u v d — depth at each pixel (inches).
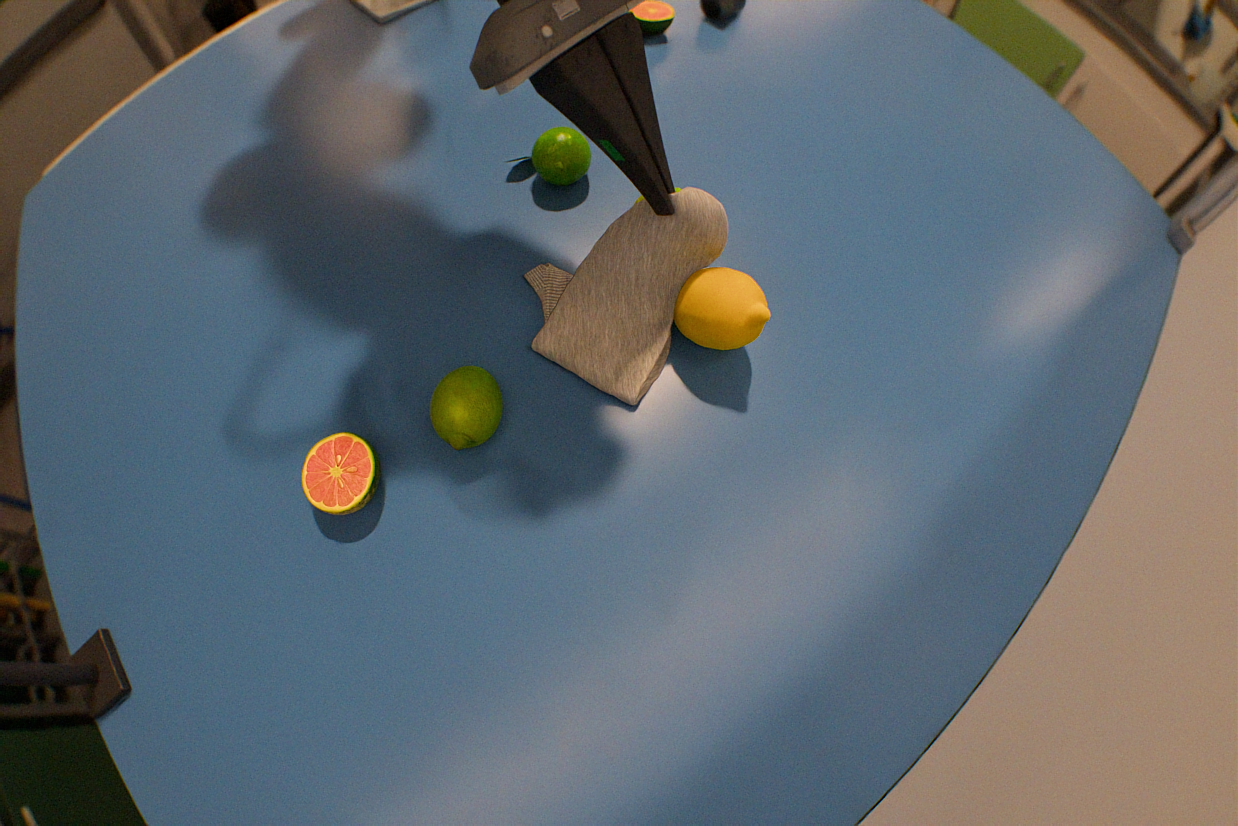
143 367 15.57
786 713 12.32
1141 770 5.29
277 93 20.88
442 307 16.31
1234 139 29.20
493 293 16.50
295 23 23.58
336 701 12.20
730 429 15.01
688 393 15.38
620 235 13.61
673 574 13.61
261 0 89.02
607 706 12.41
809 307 16.51
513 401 15.23
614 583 13.52
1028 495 14.34
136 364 15.62
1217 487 8.26
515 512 14.13
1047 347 16.33
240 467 14.38
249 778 11.21
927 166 19.34
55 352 15.86
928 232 17.94
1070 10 40.63
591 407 15.19
